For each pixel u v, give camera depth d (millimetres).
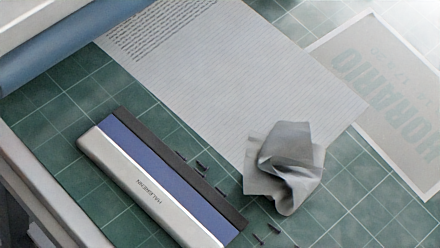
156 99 818
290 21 870
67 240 767
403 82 832
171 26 863
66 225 763
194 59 842
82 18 756
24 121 805
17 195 792
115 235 748
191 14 872
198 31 860
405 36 864
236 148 791
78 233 753
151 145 781
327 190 770
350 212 759
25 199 787
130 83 827
